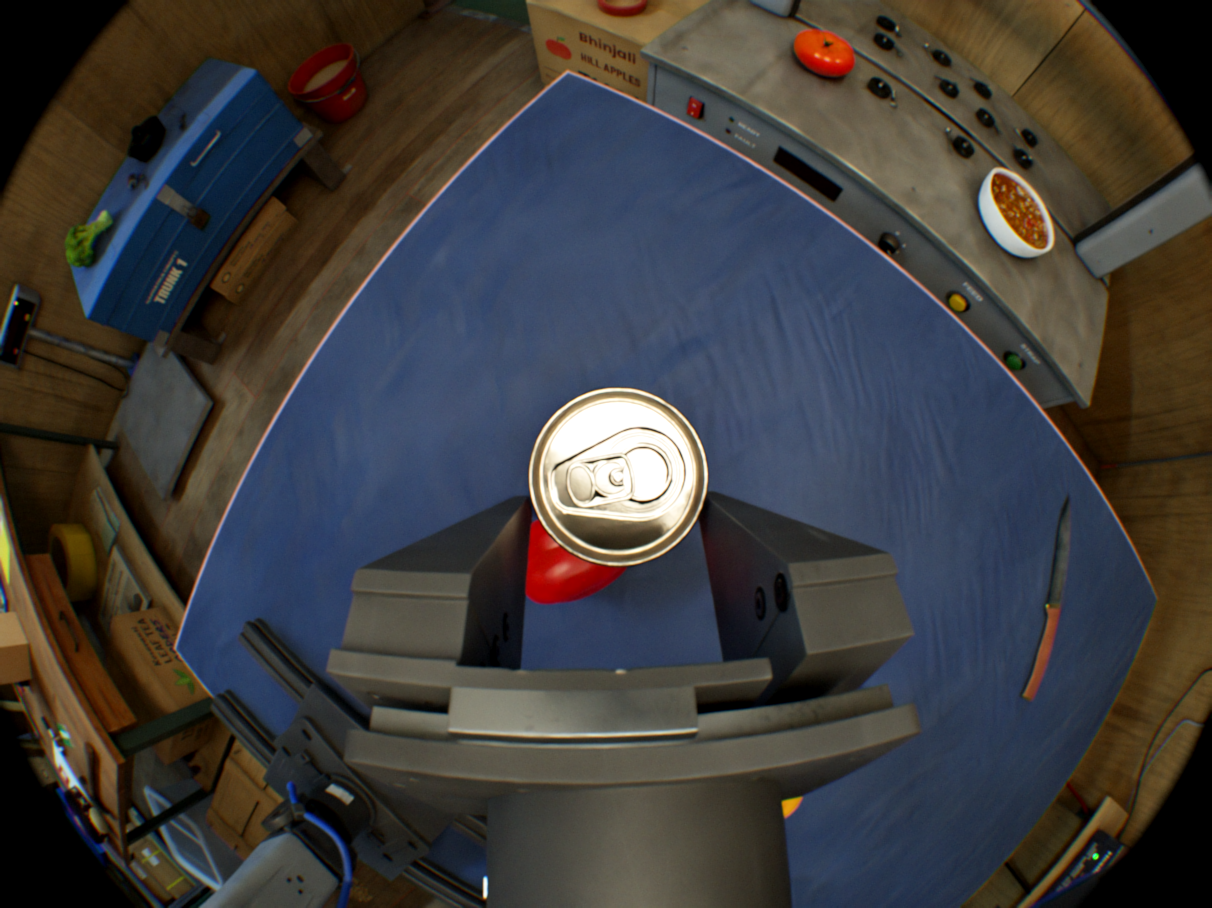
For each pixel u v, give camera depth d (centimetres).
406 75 140.1
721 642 15.0
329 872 24.6
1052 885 31.3
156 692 82.5
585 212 47.3
